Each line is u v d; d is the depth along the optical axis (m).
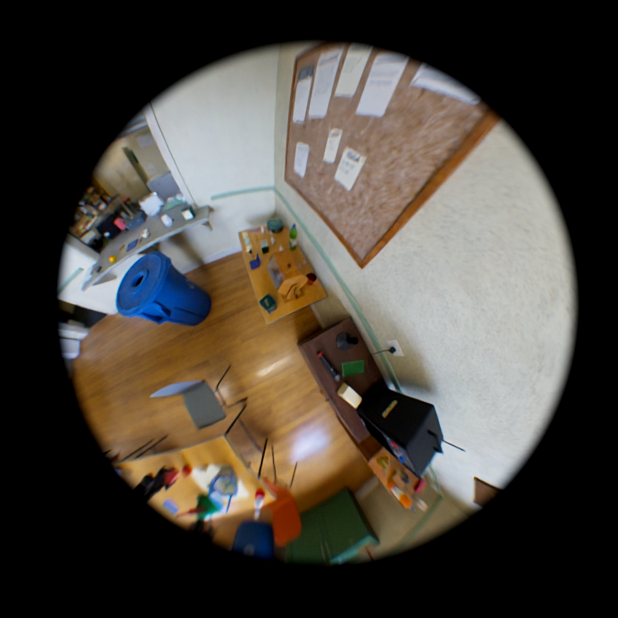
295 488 0.683
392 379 0.646
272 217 1.508
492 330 0.160
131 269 0.432
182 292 0.789
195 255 1.246
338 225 0.572
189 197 0.648
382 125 0.150
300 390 1.267
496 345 0.150
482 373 0.187
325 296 1.020
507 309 0.119
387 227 0.358
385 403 0.474
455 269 0.226
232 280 1.516
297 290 0.839
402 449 0.233
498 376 0.137
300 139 0.409
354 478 0.857
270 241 1.086
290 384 1.266
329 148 0.335
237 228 1.348
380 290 0.536
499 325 0.142
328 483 0.784
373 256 0.468
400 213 0.292
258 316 1.456
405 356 0.518
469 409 0.217
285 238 1.149
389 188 0.273
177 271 0.751
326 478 0.820
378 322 0.631
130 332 0.725
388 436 0.296
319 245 0.838
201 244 1.184
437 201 0.190
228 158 0.580
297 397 1.226
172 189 1.344
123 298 0.356
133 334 0.743
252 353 1.280
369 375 0.711
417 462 0.191
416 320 0.409
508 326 0.119
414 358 0.466
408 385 0.543
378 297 0.564
